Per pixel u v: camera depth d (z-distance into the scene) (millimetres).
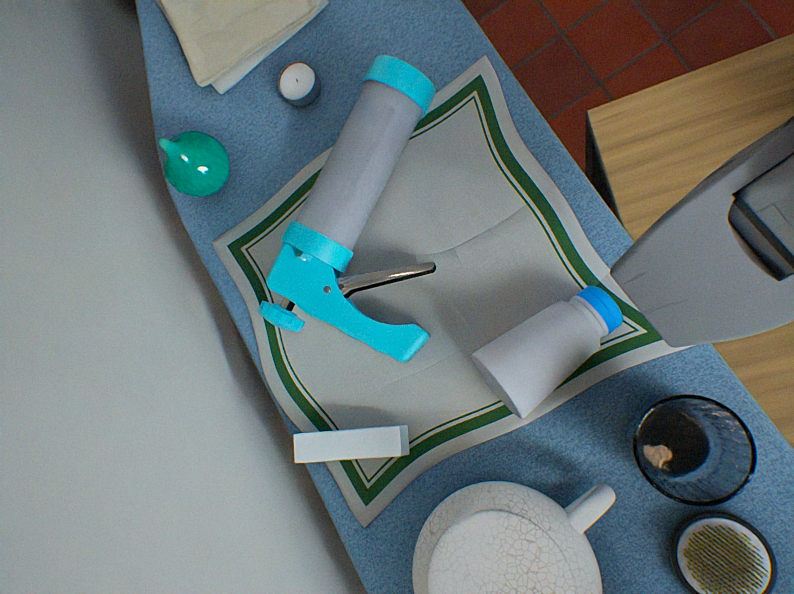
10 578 324
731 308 359
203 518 476
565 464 517
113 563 382
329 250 541
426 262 540
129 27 1032
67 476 388
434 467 545
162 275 636
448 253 567
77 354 458
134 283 581
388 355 569
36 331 437
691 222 353
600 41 1463
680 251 361
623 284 397
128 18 1056
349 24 628
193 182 598
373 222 592
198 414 548
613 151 650
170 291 631
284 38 643
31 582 332
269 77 645
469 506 461
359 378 573
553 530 443
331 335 587
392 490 551
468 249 562
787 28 1361
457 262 563
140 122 829
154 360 537
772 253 344
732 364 594
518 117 568
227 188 641
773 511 475
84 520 381
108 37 915
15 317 428
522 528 442
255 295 615
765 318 351
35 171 550
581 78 1462
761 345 590
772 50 624
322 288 549
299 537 580
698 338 380
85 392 443
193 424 533
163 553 421
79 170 616
